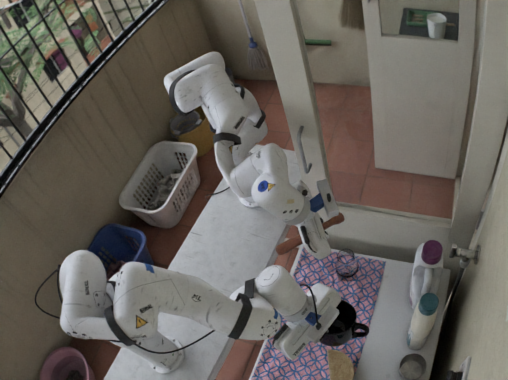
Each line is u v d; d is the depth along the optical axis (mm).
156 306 703
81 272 712
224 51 3281
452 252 975
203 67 946
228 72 3200
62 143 2060
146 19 2488
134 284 689
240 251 1373
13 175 1782
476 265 955
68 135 2091
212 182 2804
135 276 698
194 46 3056
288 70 874
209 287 776
